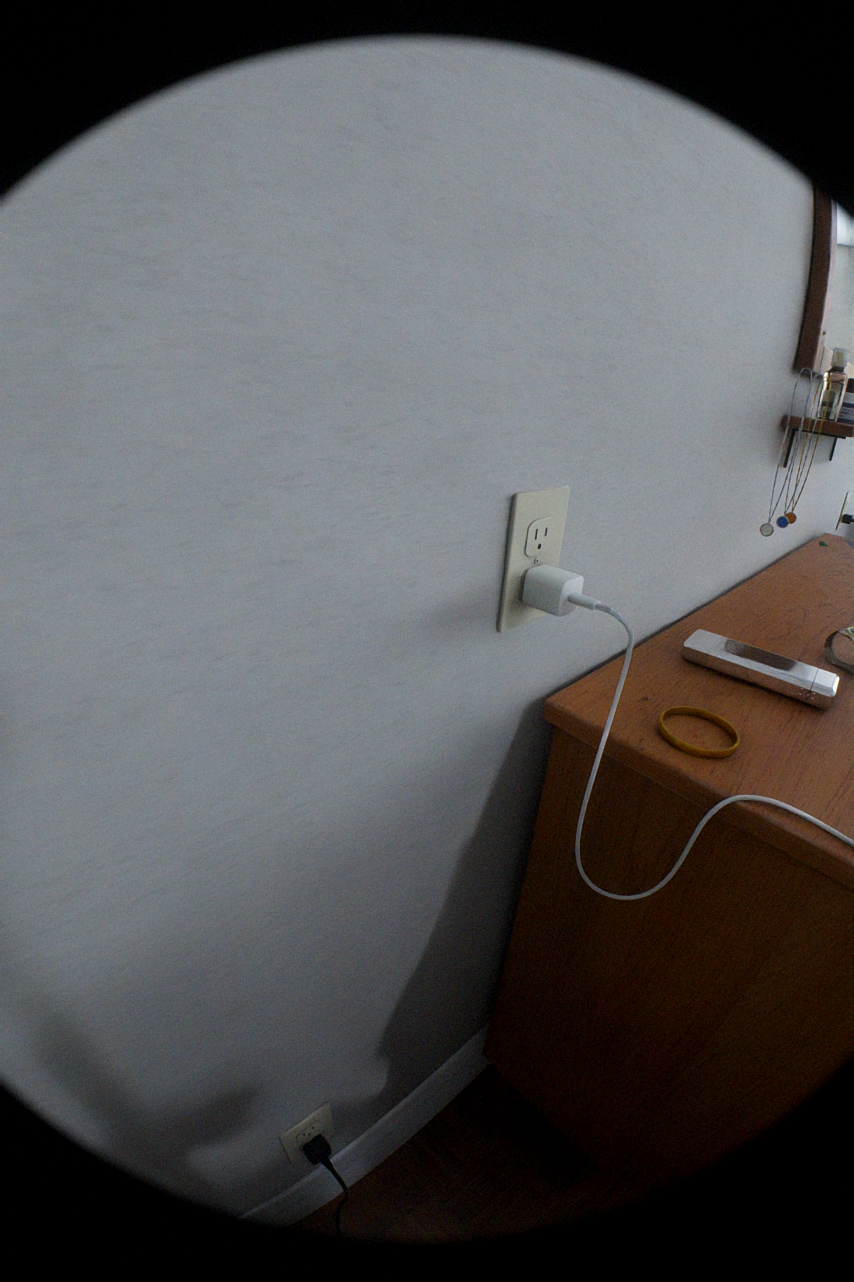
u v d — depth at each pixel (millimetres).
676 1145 531
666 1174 555
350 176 221
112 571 221
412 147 233
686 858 440
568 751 512
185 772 283
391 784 412
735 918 416
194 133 173
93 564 215
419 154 237
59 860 249
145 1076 346
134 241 179
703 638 570
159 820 282
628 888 499
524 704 509
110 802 258
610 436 440
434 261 268
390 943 509
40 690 217
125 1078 333
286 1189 609
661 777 423
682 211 396
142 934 301
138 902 291
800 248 598
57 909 257
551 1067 684
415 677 384
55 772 234
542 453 387
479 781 505
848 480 1327
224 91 171
